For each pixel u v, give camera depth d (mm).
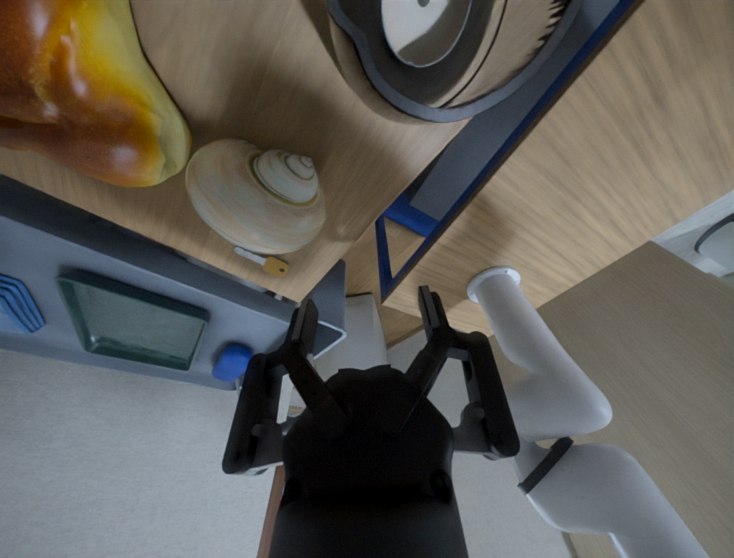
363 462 89
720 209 1147
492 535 941
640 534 228
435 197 780
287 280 224
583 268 493
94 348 394
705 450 632
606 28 236
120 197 153
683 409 693
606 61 239
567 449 301
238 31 100
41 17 69
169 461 467
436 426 94
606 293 979
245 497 516
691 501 614
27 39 71
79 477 383
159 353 440
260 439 105
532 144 300
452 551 62
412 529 60
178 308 317
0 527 315
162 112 105
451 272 483
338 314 520
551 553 794
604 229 414
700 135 298
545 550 809
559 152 309
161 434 481
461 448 92
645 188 355
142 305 325
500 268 470
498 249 440
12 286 277
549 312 1126
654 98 266
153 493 429
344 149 139
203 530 445
